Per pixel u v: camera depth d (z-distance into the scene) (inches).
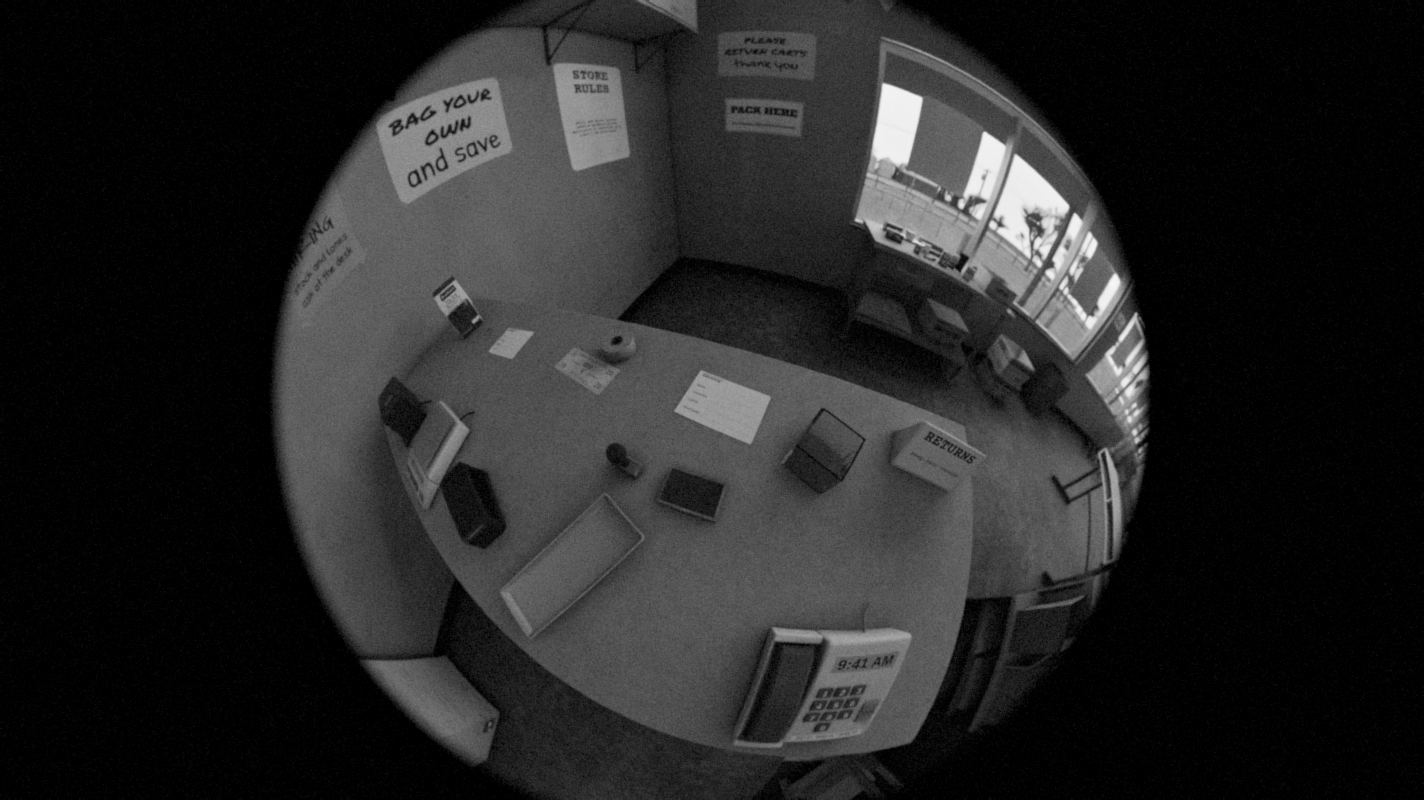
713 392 17.40
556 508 12.78
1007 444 47.07
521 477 13.74
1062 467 34.58
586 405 16.99
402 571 15.67
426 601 18.81
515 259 34.23
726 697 6.81
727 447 15.13
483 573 9.60
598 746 13.35
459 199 18.14
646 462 14.63
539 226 35.69
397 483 18.87
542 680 21.97
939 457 11.68
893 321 63.88
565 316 23.34
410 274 16.24
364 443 12.90
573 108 24.31
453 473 10.93
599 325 22.03
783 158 52.35
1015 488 38.20
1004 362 48.20
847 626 8.66
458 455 14.27
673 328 75.14
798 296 85.15
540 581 9.96
